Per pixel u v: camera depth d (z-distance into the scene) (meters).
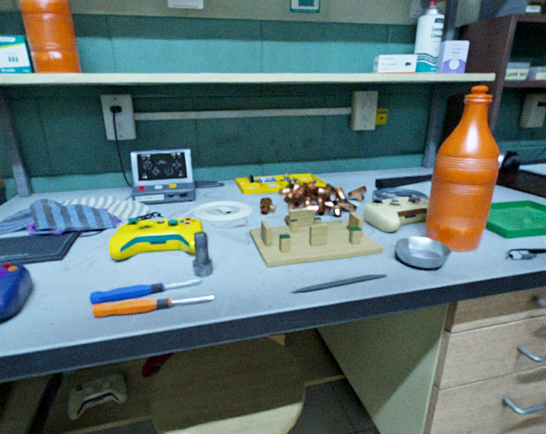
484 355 0.598
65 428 0.931
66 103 0.912
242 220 0.736
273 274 0.515
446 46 0.986
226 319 0.415
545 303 0.557
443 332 0.577
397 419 0.738
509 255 0.557
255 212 0.785
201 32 0.932
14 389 1.059
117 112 0.884
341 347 0.992
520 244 0.605
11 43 0.745
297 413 0.628
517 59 1.187
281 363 0.738
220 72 0.976
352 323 0.907
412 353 0.664
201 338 0.413
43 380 1.091
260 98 1.026
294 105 1.057
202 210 0.789
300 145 1.103
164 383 0.691
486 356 0.600
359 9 1.009
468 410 0.640
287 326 0.438
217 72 0.974
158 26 0.903
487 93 1.017
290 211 0.647
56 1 0.708
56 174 0.965
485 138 0.528
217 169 1.065
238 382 0.691
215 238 0.647
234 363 0.740
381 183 0.949
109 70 0.910
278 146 1.088
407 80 0.900
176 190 0.848
